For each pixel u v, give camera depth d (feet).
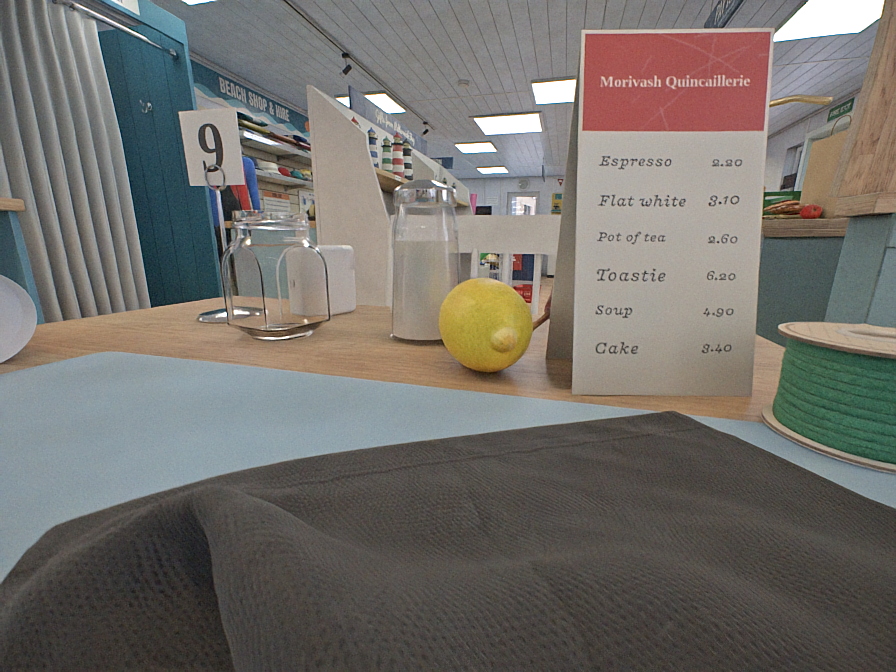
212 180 1.340
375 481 0.440
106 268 6.646
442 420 0.612
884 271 2.501
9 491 0.433
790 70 11.764
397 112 15.640
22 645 0.238
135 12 6.624
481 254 10.347
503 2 8.435
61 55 5.940
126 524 0.287
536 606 0.228
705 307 0.732
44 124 5.767
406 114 15.866
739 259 0.727
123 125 8.216
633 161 0.718
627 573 0.246
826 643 0.199
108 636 0.248
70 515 0.396
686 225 0.724
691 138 0.716
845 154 2.752
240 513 0.267
